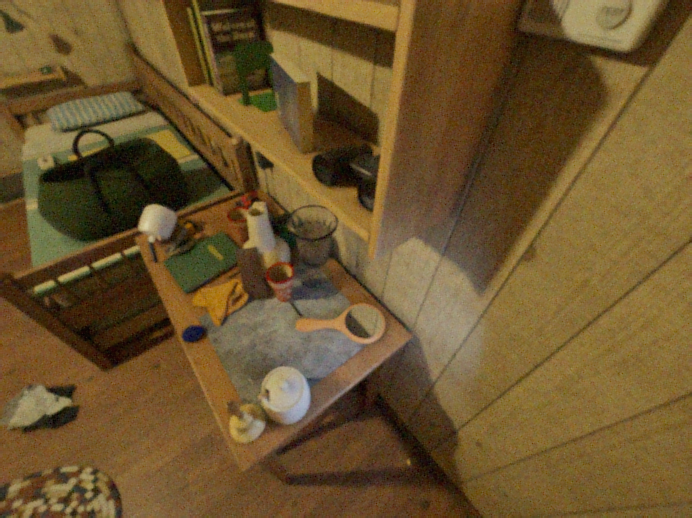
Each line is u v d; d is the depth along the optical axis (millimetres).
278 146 660
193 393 1459
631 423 482
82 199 1221
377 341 854
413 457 1257
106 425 1355
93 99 2226
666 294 371
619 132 341
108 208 1289
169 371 1530
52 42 2080
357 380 780
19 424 1328
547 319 523
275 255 935
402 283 835
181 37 826
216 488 1208
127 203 1329
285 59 633
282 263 894
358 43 584
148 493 1192
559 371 550
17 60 2027
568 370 533
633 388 455
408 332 876
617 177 360
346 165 545
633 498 541
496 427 781
